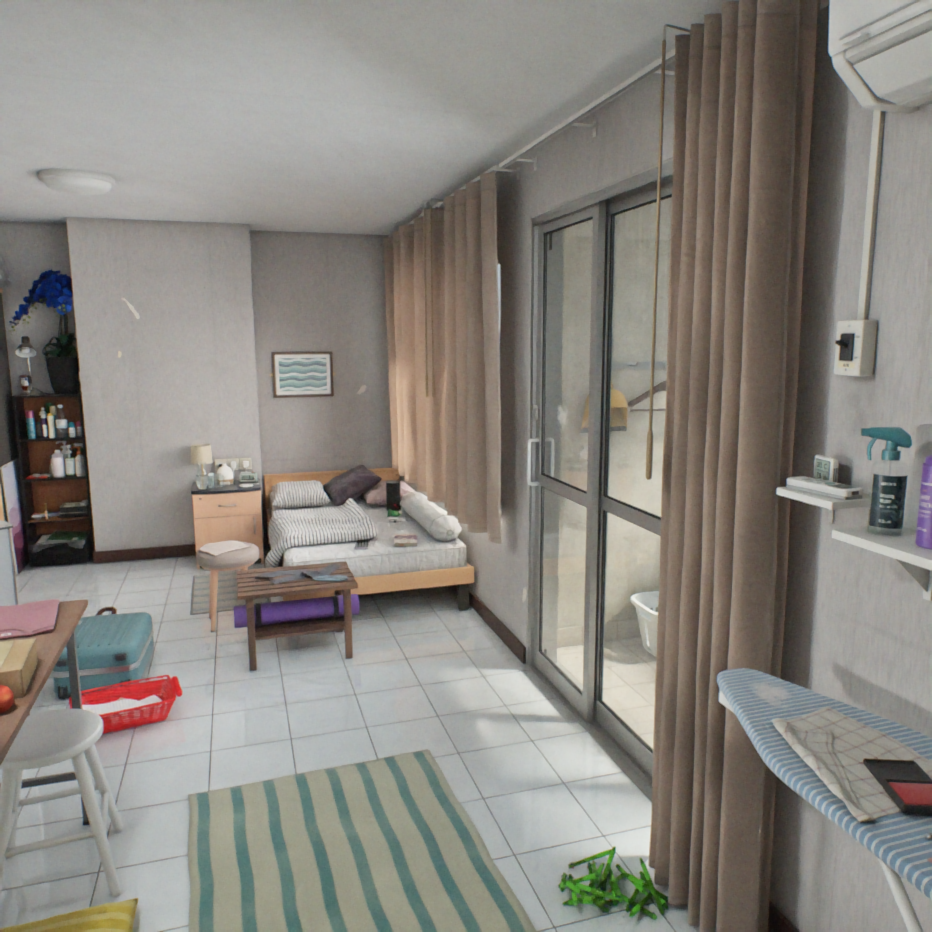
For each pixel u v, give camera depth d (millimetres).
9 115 2730
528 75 2344
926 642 1486
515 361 3563
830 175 1658
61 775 2403
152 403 5281
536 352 3368
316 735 2991
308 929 2000
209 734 3003
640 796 2582
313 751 2875
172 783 2671
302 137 3045
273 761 2808
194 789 2635
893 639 1562
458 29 1994
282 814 2486
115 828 2397
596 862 2224
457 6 1857
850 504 1538
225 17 1913
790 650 1860
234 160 3426
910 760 1263
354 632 4045
